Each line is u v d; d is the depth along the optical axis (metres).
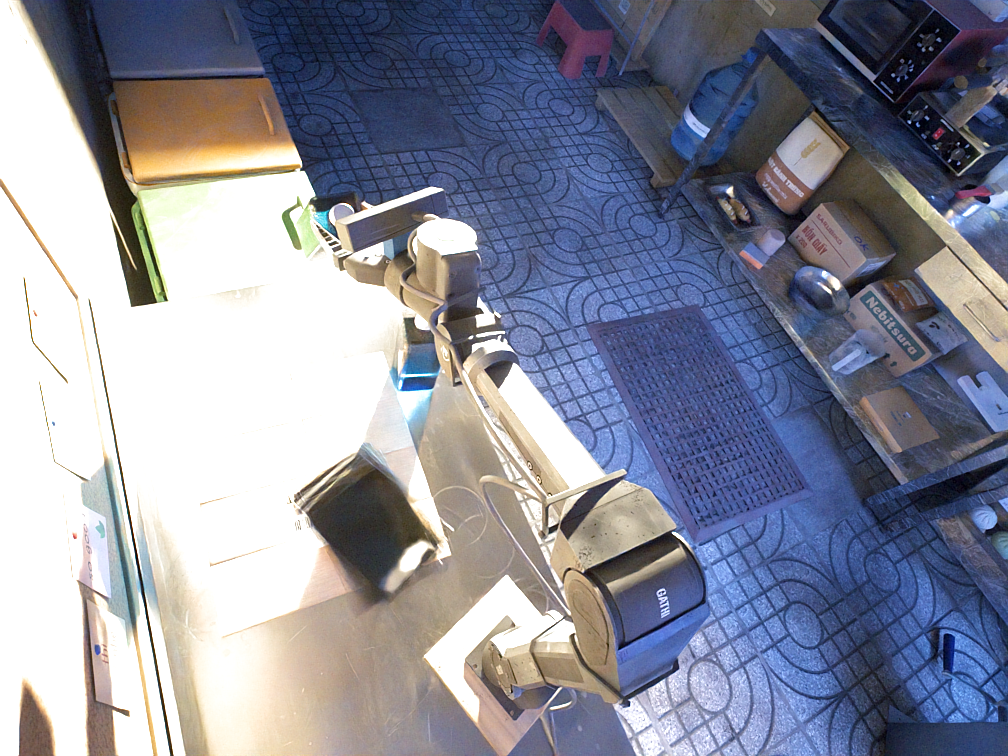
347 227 0.550
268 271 1.193
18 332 0.461
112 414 0.717
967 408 2.110
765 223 2.375
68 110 1.087
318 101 2.354
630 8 3.029
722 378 2.150
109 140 1.607
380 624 0.719
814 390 2.240
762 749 1.522
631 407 1.969
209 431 0.781
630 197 2.557
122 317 0.836
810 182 2.269
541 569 0.805
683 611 0.377
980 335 1.538
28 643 0.335
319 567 0.730
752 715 1.559
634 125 2.731
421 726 0.676
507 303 2.069
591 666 0.393
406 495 0.805
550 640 0.516
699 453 1.942
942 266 1.574
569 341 2.053
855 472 2.083
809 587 1.799
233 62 1.486
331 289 0.952
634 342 2.120
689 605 0.378
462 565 0.780
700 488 1.881
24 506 0.381
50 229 0.702
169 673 0.601
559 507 0.419
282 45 2.474
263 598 0.697
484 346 0.510
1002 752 1.309
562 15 2.820
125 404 0.749
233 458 0.771
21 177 0.646
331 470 0.796
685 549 0.389
